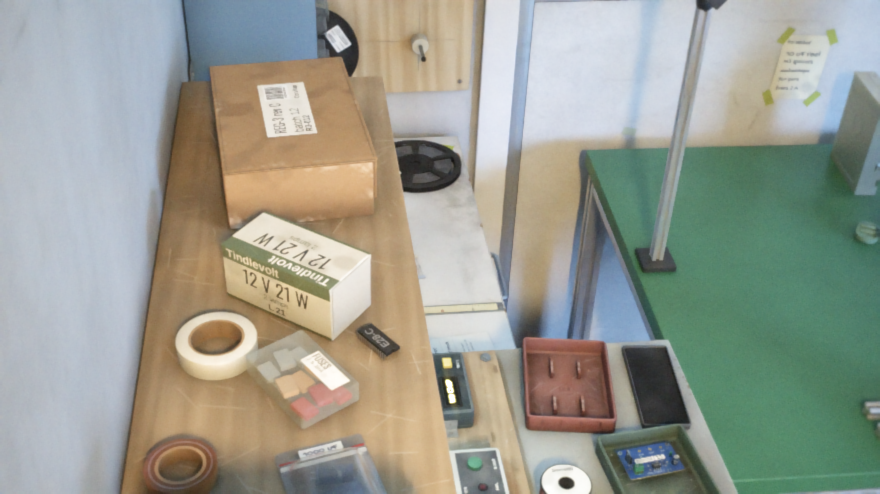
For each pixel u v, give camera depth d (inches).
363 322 32.87
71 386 22.45
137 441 28.57
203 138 41.55
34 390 19.50
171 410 29.55
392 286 34.37
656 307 69.77
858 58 87.72
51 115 21.83
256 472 27.82
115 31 29.84
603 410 53.21
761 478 58.02
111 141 28.42
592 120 88.07
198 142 41.29
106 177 27.47
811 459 59.27
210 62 48.84
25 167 19.62
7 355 17.90
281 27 48.26
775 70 87.40
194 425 29.11
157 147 37.14
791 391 63.69
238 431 28.98
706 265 73.70
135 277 31.22
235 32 48.13
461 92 83.94
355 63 79.03
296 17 48.07
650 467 49.62
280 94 39.65
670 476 49.81
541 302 99.21
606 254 96.76
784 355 66.31
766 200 80.67
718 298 70.75
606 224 81.94
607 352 55.48
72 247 23.17
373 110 43.81
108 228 27.40
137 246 31.84
